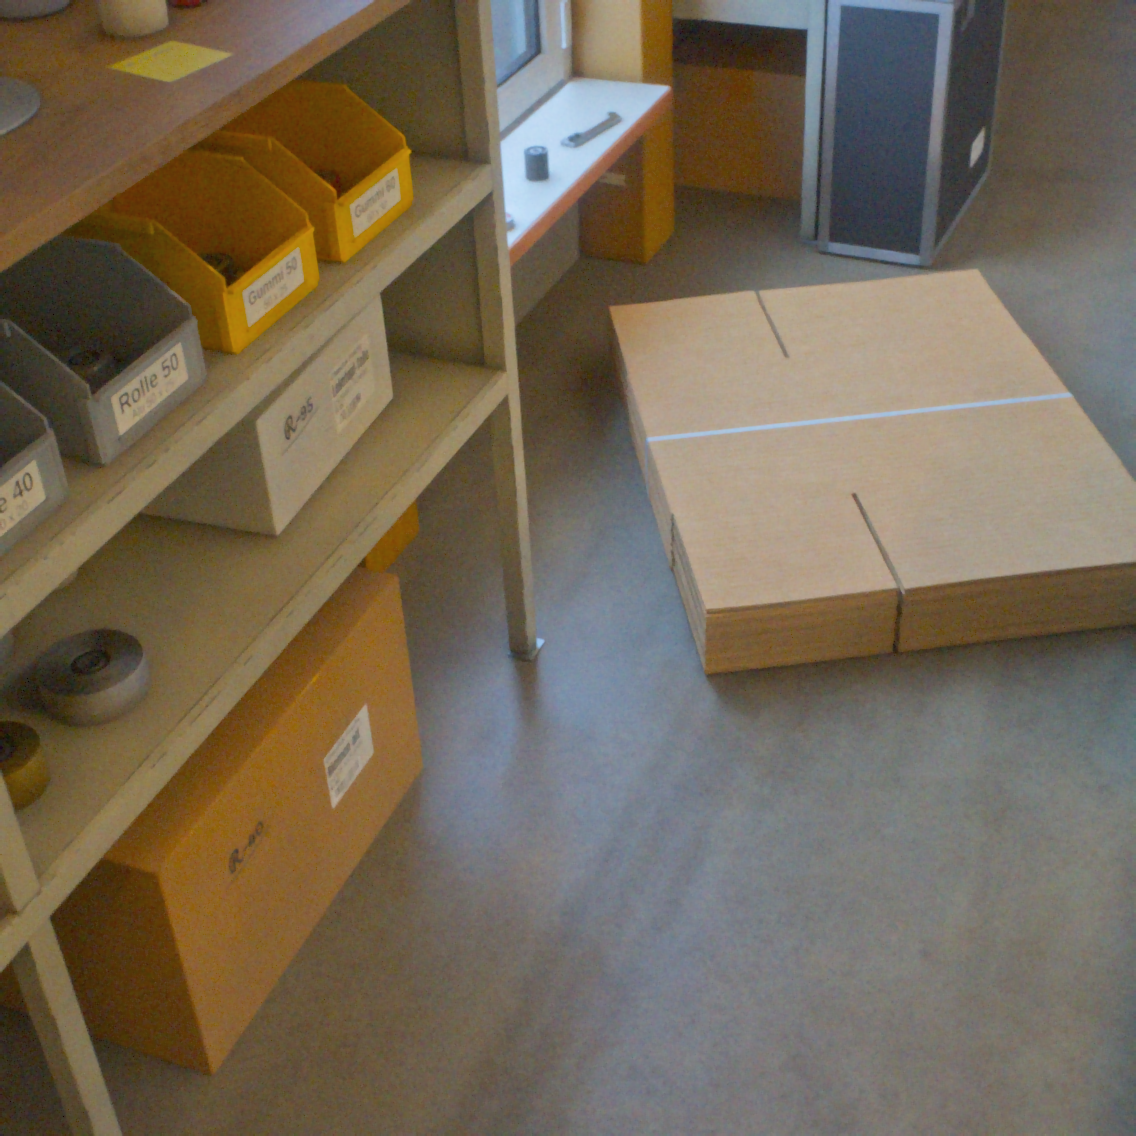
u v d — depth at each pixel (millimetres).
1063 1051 1703
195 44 1447
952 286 2860
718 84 3360
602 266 3228
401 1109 1683
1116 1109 1645
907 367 2643
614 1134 1648
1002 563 2197
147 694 1539
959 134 3131
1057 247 3203
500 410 2041
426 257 1970
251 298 1516
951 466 2402
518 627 2238
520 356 2950
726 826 1985
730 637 2175
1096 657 2207
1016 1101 1657
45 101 1348
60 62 1425
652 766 2076
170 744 1481
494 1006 1783
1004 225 3294
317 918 1886
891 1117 1649
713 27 3543
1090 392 2760
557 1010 1775
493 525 2524
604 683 2210
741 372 2655
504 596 2377
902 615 2190
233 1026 1745
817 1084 1684
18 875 1314
